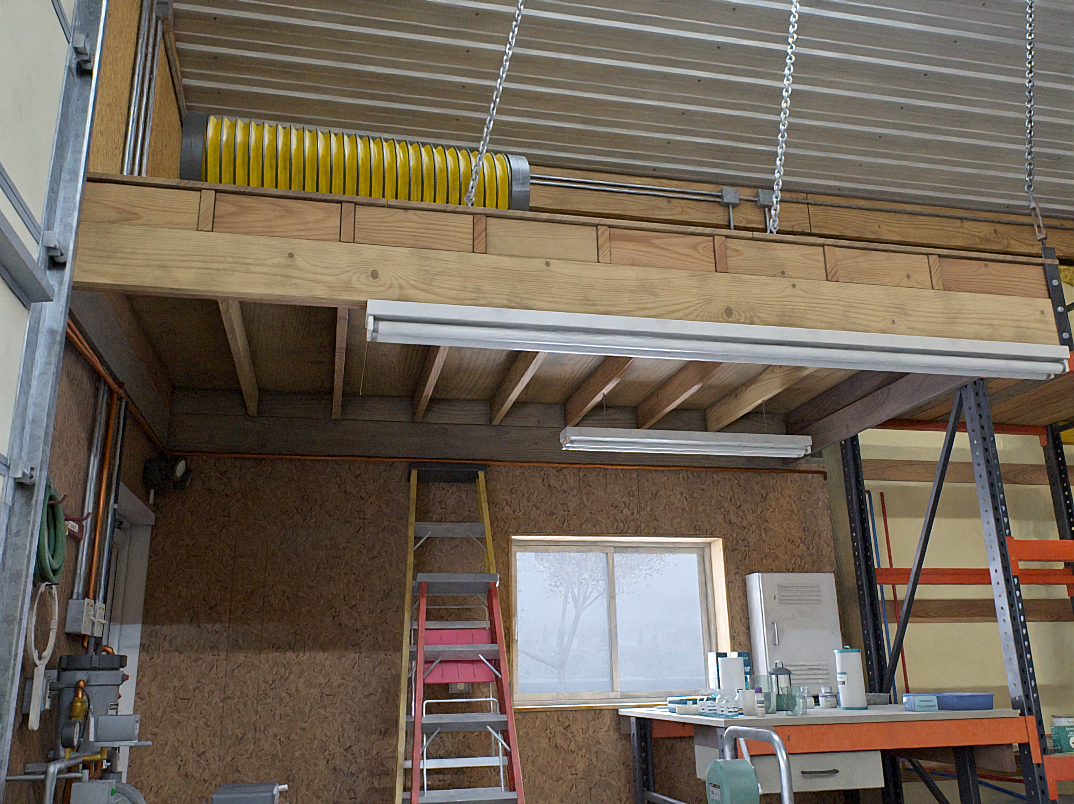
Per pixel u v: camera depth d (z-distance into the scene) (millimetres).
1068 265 6206
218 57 4486
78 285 2560
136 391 3669
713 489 5016
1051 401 4828
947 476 5546
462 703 4406
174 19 4267
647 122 5066
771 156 5377
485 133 3006
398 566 4521
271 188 2731
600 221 2952
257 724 4180
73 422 2940
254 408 4409
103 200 2626
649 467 4872
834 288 3091
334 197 2768
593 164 5347
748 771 2070
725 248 3040
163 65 4121
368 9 4290
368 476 4614
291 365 4225
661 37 4543
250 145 2862
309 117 4871
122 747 4037
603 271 2912
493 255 2841
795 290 3054
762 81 4835
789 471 5051
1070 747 3808
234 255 2655
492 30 4441
